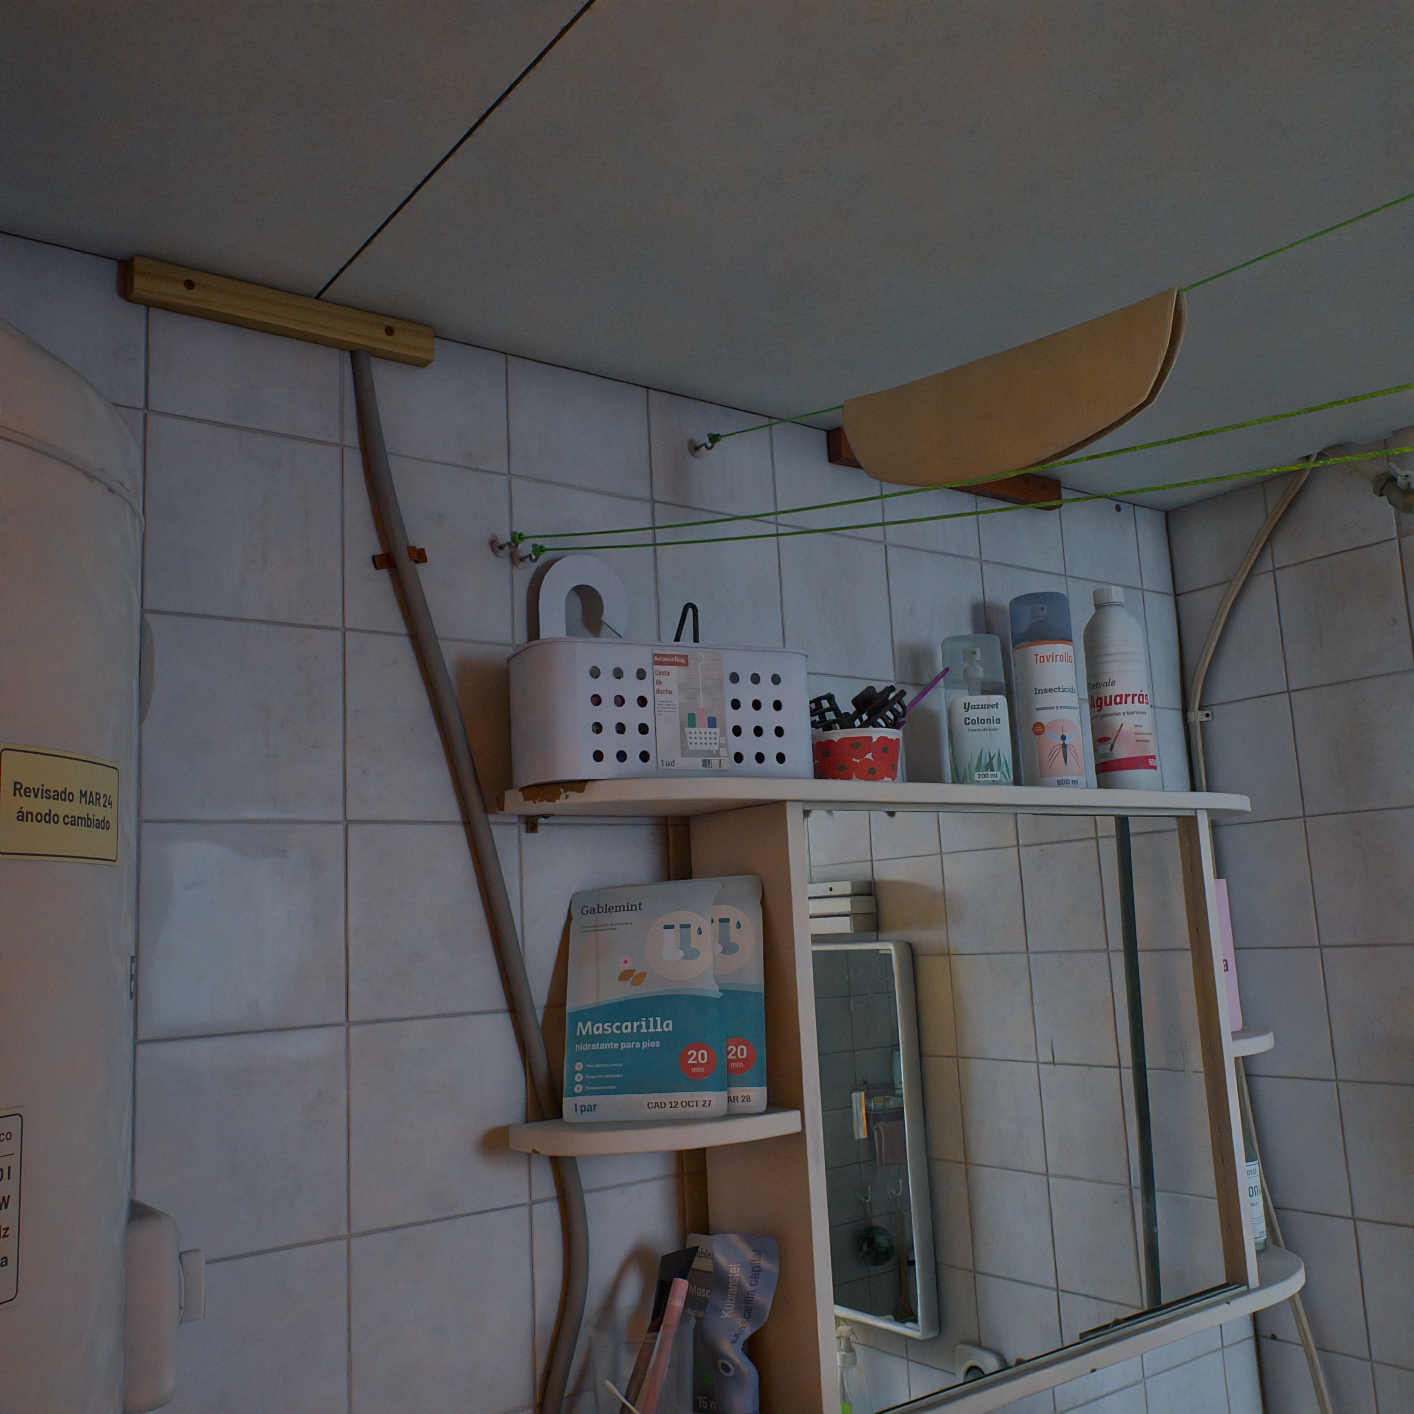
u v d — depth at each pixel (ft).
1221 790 5.540
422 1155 3.378
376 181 2.988
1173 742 5.593
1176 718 5.634
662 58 2.617
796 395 4.319
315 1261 3.180
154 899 3.095
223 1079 3.122
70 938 2.007
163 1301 2.193
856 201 3.173
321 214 3.111
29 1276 1.868
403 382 3.699
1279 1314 5.216
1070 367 3.219
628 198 3.110
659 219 3.209
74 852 2.030
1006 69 2.706
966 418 3.437
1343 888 5.108
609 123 2.818
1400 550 5.013
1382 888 4.991
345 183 2.990
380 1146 3.318
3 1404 1.808
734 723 3.590
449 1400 3.320
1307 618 5.283
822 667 4.467
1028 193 3.177
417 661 3.588
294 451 3.477
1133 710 4.795
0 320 2.124
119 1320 2.113
